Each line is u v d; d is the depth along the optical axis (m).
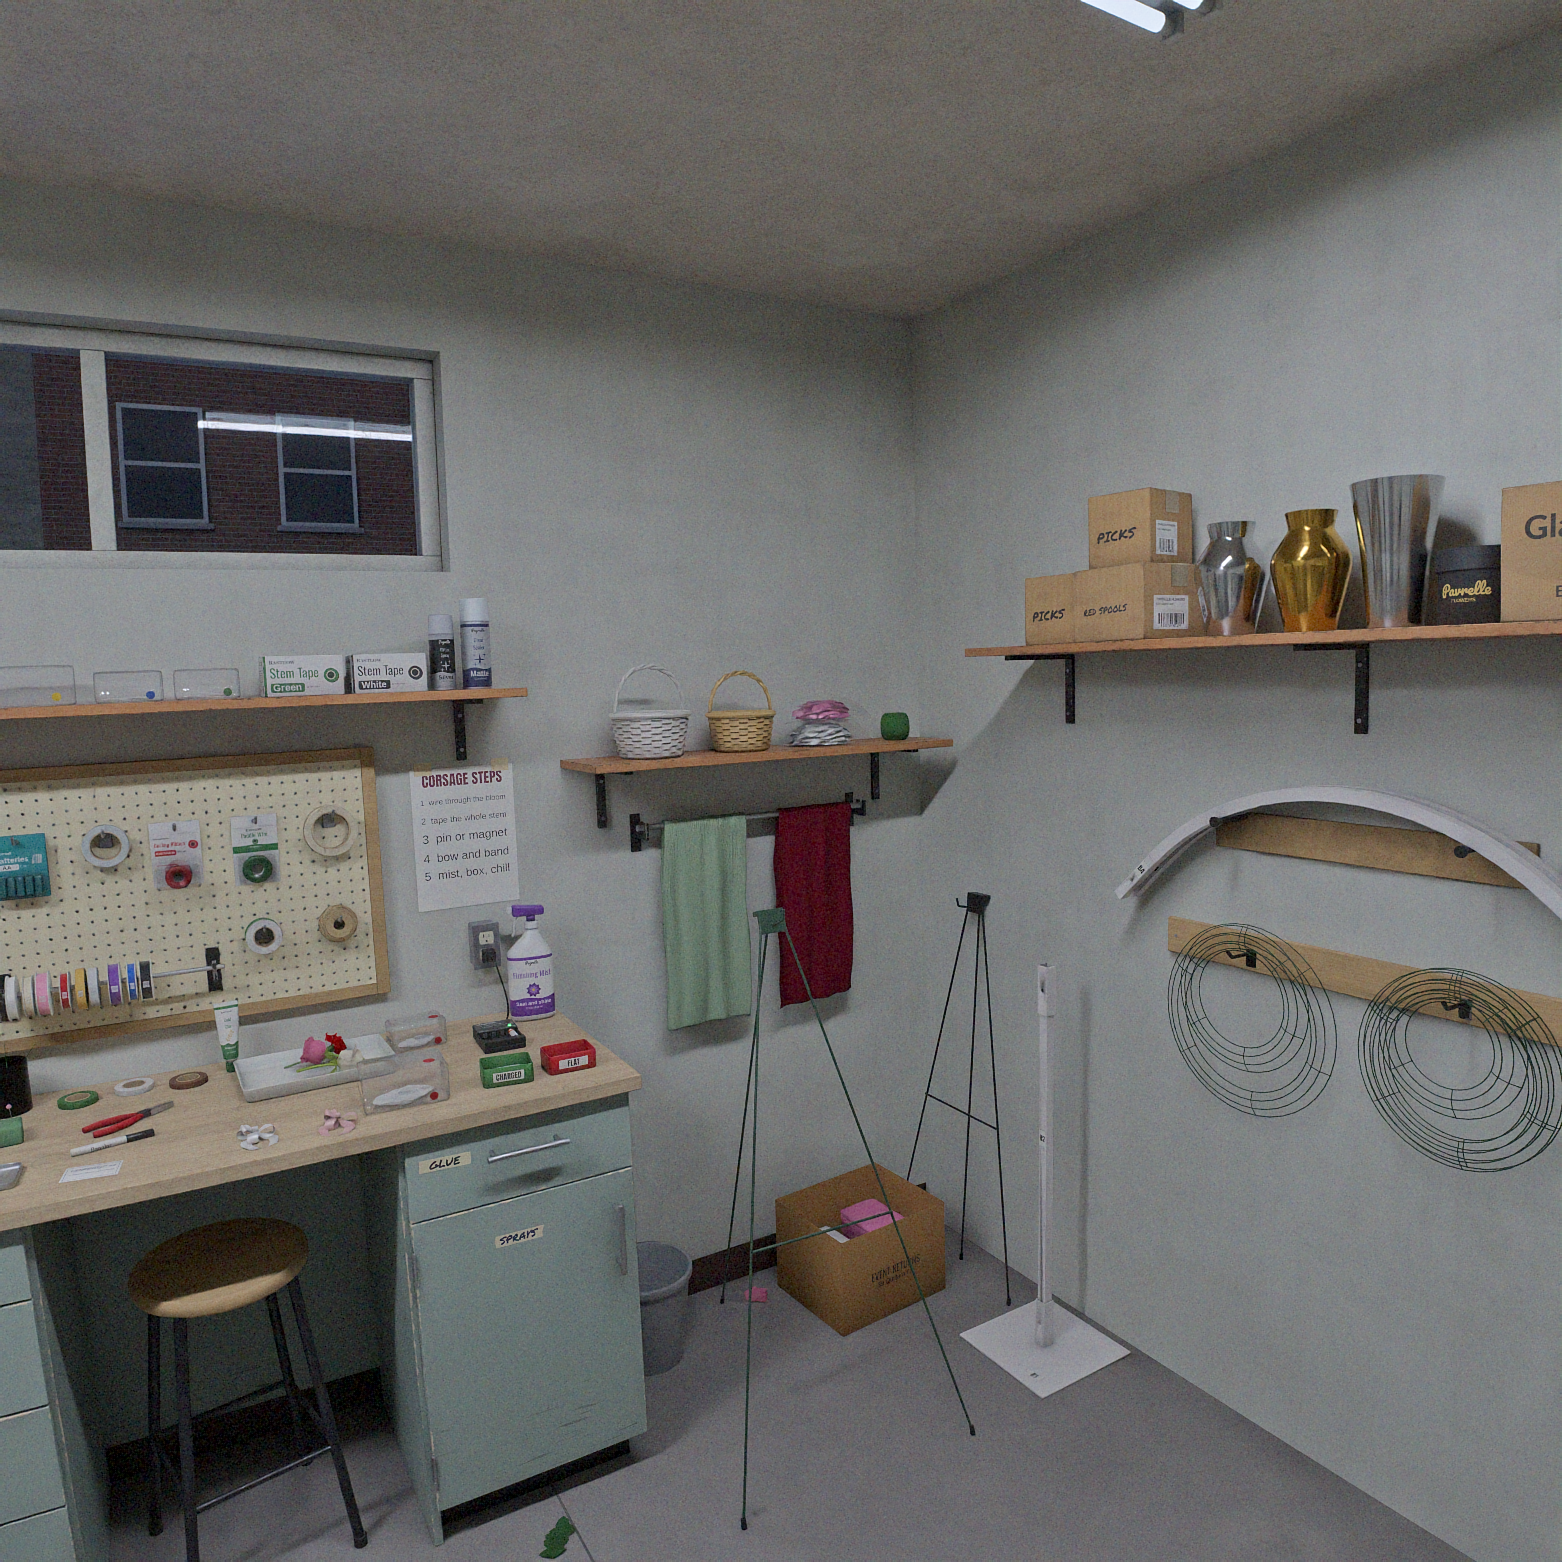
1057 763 2.677
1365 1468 2.059
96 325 2.078
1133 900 2.497
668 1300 2.523
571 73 1.706
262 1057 2.194
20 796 2.008
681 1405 2.431
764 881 2.915
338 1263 2.390
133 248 2.053
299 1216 2.340
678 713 2.505
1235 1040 2.277
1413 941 1.923
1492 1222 1.824
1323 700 2.044
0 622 1.990
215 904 2.201
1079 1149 2.707
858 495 2.981
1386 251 1.855
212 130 1.817
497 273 2.427
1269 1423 2.254
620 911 2.703
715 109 1.840
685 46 1.642
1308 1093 2.131
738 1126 2.929
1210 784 2.287
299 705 2.082
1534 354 1.664
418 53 1.626
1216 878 2.291
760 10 1.554
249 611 2.218
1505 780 1.763
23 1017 2.034
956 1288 2.875
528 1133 2.036
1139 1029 2.509
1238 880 2.243
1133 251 2.339
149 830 2.119
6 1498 1.616
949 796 3.054
